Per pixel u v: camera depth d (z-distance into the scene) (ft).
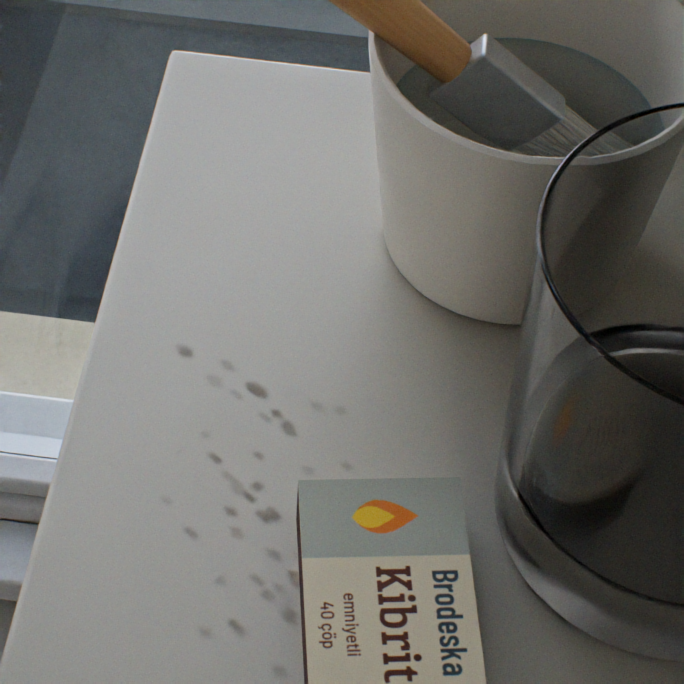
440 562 1.159
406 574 1.152
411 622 1.128
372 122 1.520
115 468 1.262
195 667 1.158
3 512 2.664
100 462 1.265
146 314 1.361
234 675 1.155
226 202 1.446
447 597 1.142
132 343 1.341
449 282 1.340
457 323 1.371
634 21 1.351
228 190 1.456
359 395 1.318
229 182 1.462
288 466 1.271
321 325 1.362
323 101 1.535
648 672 1.172
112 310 1.362
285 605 1.193
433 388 1.326
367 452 1.283
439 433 1.298
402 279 1.399
